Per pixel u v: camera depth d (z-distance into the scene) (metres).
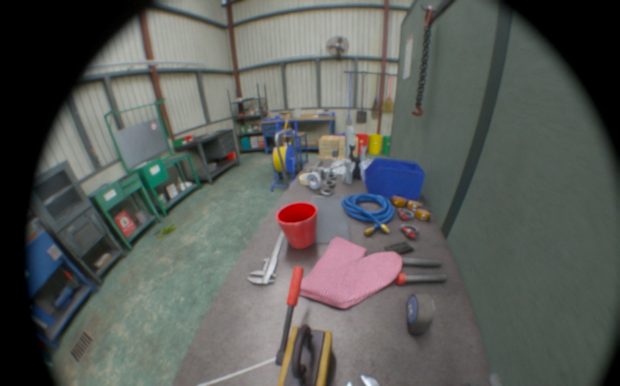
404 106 1.075
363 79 3.370
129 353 0.934
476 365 0.276
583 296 0.120
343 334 0.346
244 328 0.351
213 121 3.496
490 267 0.328
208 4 1.888
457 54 0.361
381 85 3.457
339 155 2.772
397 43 2.765
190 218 2.279
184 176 3.033
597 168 0.096
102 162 1.490
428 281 0.433
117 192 1.493
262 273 0.451
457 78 0.398
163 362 0.946
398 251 0.497
